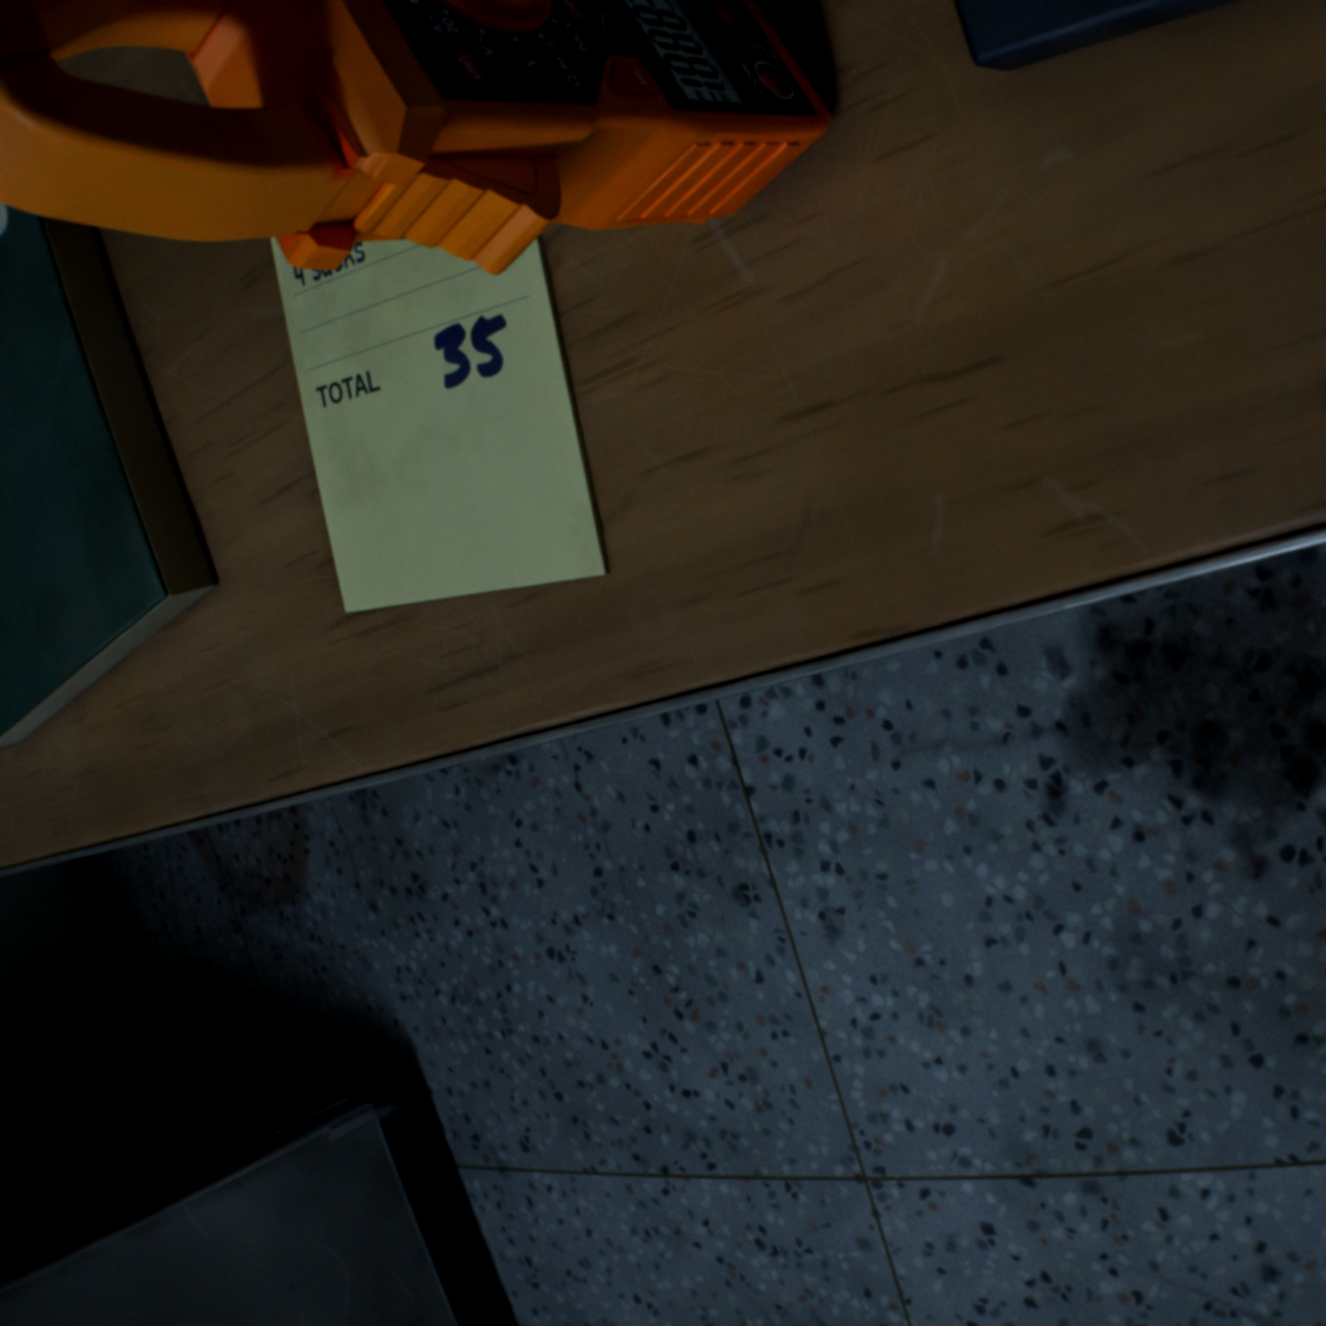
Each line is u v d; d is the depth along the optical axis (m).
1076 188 0.293
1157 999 1.194
